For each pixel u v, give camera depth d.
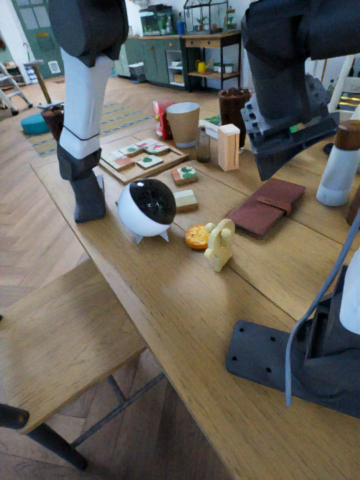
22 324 0.754
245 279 0.417
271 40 0.248
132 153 0.806
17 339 0.719
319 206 0.532
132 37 5.330
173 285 0.424
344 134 0.442
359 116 0.551
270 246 0.465
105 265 0.477
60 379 0.625
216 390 0.303
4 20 6.333
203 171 0.700
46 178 0.780
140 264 0.468
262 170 0.388
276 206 0.515
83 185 0.603
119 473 0.833
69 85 0.426
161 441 0.882
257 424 0.274
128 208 0.440
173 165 0.747
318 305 0.277
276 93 0.294
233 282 0.415
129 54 5.464
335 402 0.272
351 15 0.212
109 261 0.483
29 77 6.982
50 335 0.717
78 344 0.687
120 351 0.660
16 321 0.765
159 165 0.728
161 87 4.887
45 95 4.702
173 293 0.412
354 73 2.716
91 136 0.506
